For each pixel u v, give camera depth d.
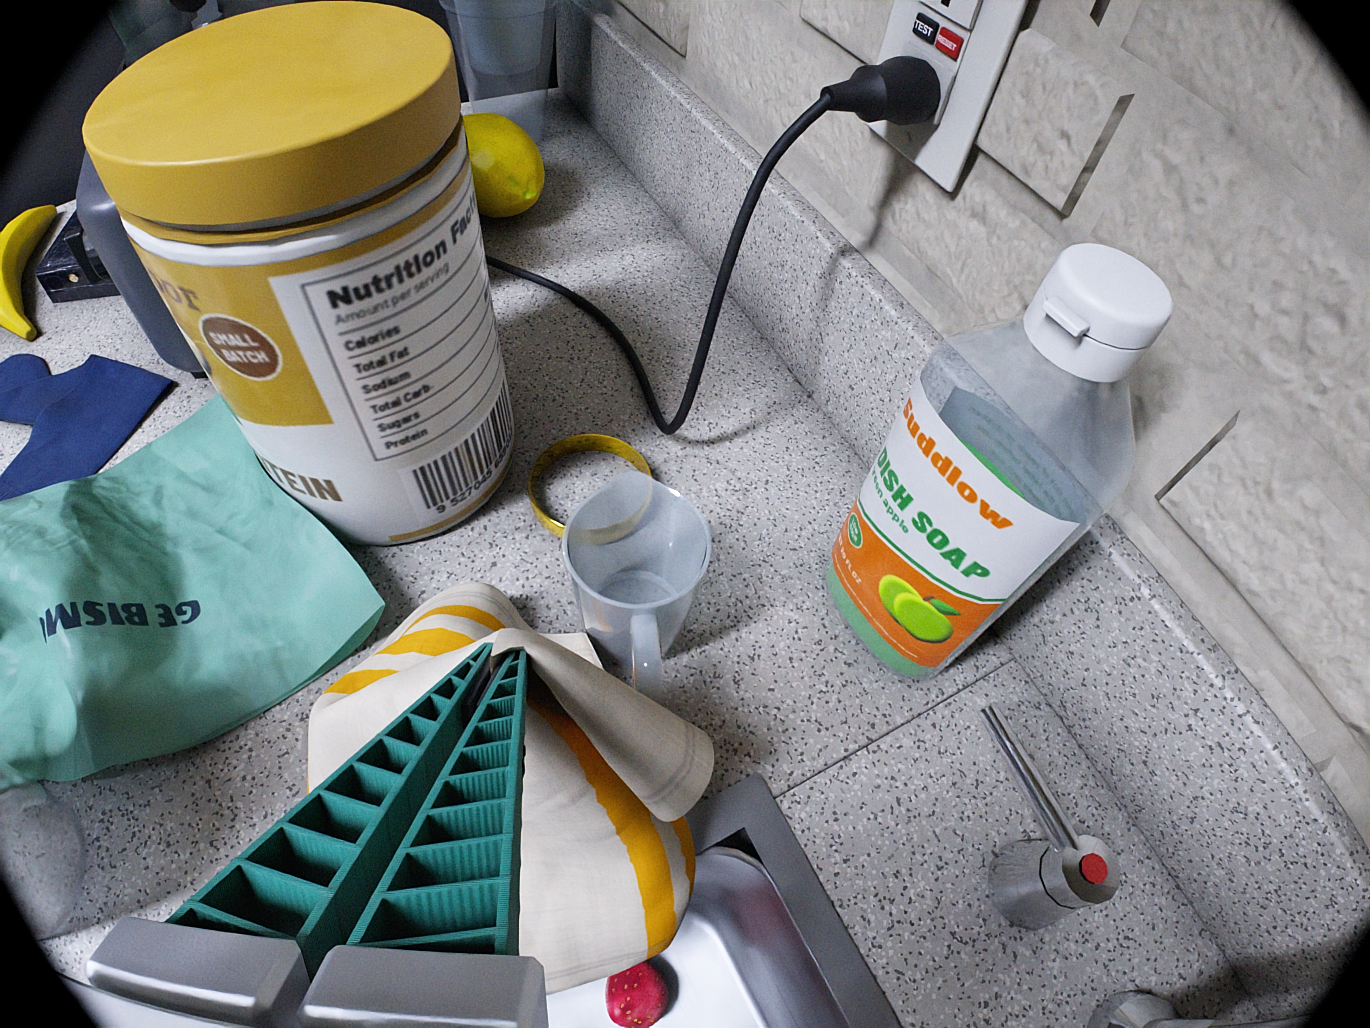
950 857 0.300
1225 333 0.227
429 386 0.287
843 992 0.265
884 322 0.361
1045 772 0.326
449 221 0.250
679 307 0.489
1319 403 0.204
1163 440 0.266
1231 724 0.250
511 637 0.176
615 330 0.460
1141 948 0.283
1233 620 0.261
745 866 0.296
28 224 0.452
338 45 0.226
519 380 0.434
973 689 0.348
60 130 0.478
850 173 0.375
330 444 0.285
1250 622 0.255
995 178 0.294
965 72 0.273
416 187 0.229
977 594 0.270
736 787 0.308
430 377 0.284
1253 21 0.174
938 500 0.259
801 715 0.331
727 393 0.446
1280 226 0.196
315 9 0.245
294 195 0.197
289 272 0.215
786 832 0.299
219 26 0.235
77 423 0.371
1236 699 0.247
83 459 0.364
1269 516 0.230
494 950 0.085
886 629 0.328
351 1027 0.068
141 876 0.256
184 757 0.287
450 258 0.260
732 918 0.373
